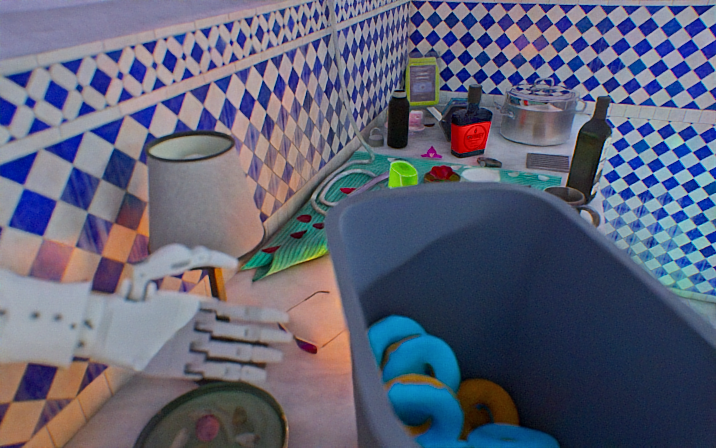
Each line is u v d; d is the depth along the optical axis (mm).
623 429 456
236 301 1004
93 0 712
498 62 2074
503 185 587
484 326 668
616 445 467
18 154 588
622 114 2015
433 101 2177
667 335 400
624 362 451
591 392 500
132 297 465
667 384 402
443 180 1345
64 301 417
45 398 682
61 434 719
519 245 598
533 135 1736
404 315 646
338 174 1506
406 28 2084
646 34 1864
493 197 587
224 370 498
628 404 448
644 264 2277
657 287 415
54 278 661
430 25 2096
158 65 775
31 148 601
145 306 466
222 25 908
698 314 386
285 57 1145
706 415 367
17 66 571
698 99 1908
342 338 909
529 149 1729
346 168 1546
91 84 665
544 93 1717
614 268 458
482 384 634
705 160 1997
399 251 602
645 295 422
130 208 766
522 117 1729
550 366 570
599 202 1380
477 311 660
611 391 470
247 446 681
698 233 2136
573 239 514
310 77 1289
